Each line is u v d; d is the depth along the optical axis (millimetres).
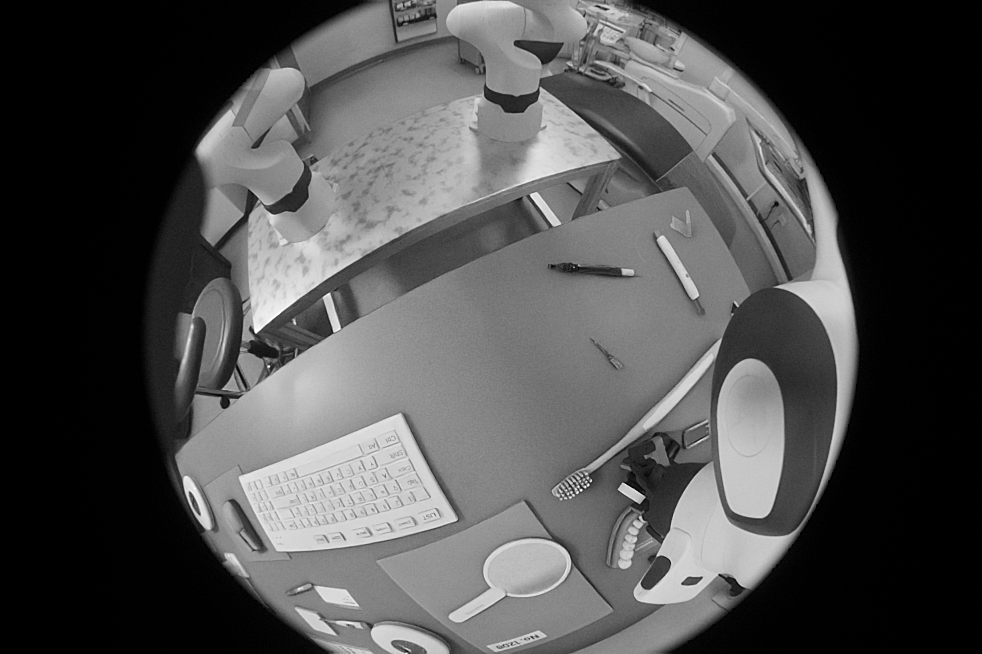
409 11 1034
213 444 297
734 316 100
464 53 1399
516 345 359
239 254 1163
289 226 450
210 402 978
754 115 551
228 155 190
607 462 335
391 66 1585
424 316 362
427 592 278
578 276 380
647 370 359
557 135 581
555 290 375
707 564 90
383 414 336
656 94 896
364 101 1437
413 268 1167
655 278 386
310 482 296
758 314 78
